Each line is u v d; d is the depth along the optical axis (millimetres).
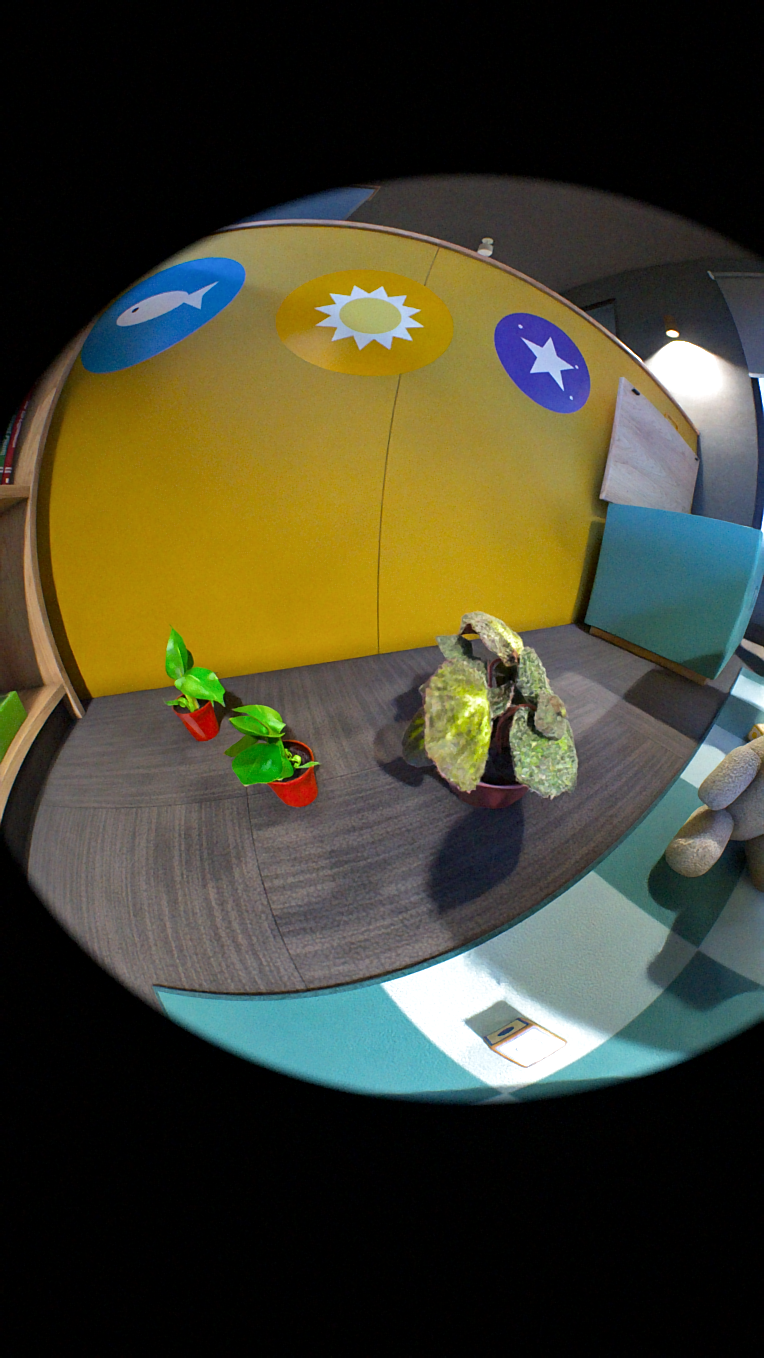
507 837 225
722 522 425
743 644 916
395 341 283
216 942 59
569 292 894
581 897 155
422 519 487
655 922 114
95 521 163
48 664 122
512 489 554
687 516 488
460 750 152
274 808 213
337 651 506
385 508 443
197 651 355
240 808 198
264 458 300
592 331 415
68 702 157
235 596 366
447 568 559
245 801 208
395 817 236
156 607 288
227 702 346
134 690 291
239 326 132
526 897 163
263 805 212
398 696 434
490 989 76
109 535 191
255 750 181
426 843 213
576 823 240
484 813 252
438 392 378
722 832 150
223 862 136
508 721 308
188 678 232
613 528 656
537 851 210
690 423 837
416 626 578
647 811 241
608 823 236
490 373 396
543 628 803
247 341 163
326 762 288
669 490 801
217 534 311
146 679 304
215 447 247
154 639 299
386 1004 56
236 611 375
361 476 396
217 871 124
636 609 650
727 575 445
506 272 226
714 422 812
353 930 118
